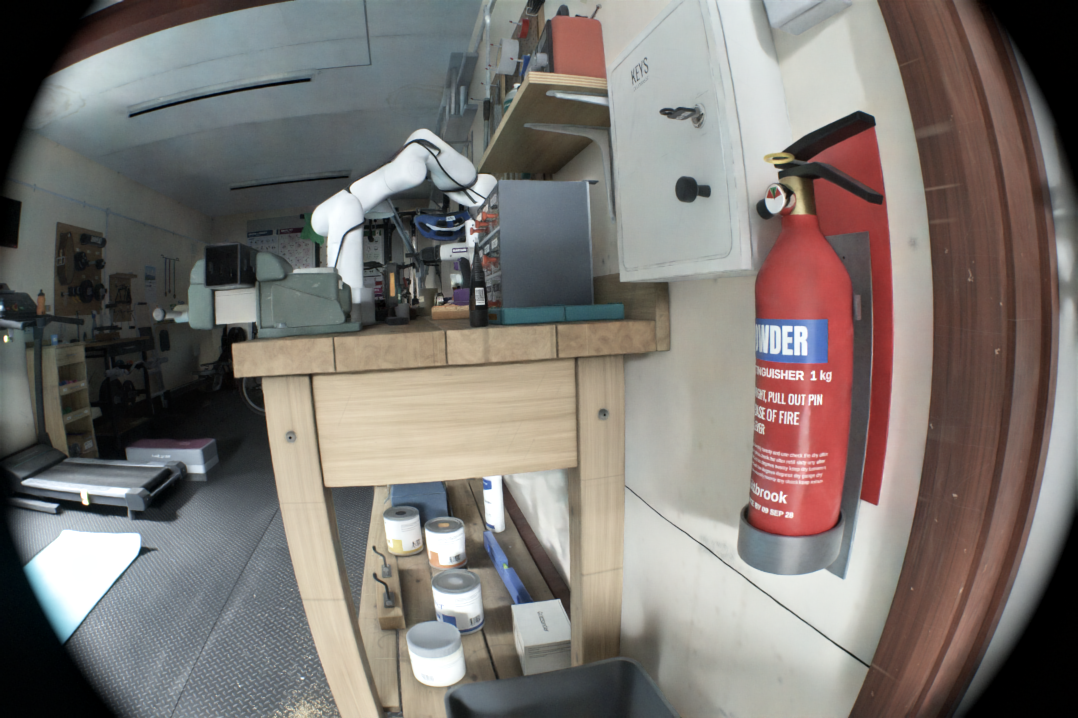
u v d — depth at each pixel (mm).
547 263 884
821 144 315
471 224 1331
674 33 453
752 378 522
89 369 3116
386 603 1038
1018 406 218
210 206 5711
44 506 1551
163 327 4812
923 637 247
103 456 2711
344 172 5194
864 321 354
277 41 2223
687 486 667
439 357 621
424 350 616
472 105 2181
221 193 5207
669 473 719
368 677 668
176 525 1856
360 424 641
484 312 669
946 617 233
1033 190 216
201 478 2512
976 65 196
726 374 572
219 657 1025
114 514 1809
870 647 315
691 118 447
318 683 1022
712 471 605
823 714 350
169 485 2342
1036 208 216
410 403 656
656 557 760
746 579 522
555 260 888
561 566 1326
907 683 248
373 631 978
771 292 344
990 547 225
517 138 891
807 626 405
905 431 314
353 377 636
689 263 490
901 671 257
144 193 4124
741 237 405
